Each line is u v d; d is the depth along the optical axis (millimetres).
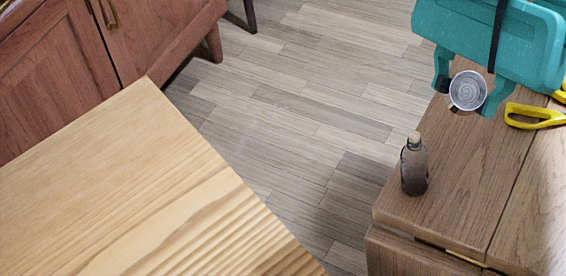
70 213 1007
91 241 967
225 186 993
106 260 942
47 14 1601
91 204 1012
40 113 1668
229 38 2482
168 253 933
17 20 1530
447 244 928
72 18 1673
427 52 2268
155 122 1101
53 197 1033
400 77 2213
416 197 969
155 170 1035
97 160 1068
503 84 708
